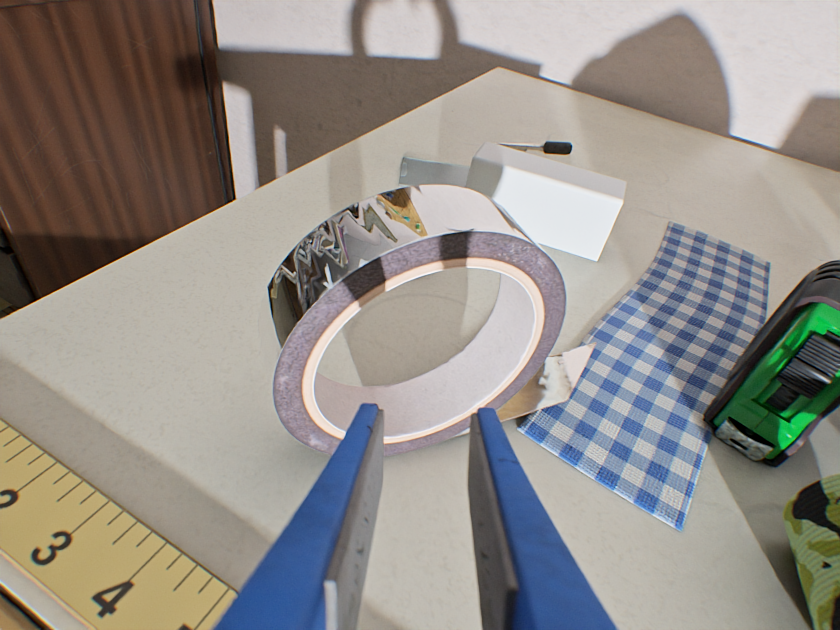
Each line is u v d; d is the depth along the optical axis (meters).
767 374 0.205
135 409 0.198
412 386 0.209
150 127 0.742
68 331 0.221
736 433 0.221
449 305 0.270
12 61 0.564
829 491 0.166
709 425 0.232
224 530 0.169
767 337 0.212
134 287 0.247
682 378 0.253
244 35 0.779
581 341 0.264
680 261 0.334
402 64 0.682
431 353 0.242
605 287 0.302
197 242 0.279
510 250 0.146
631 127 0.512
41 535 0.157
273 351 0.144
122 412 0.196
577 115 0.516
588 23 0.555
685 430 0.228
